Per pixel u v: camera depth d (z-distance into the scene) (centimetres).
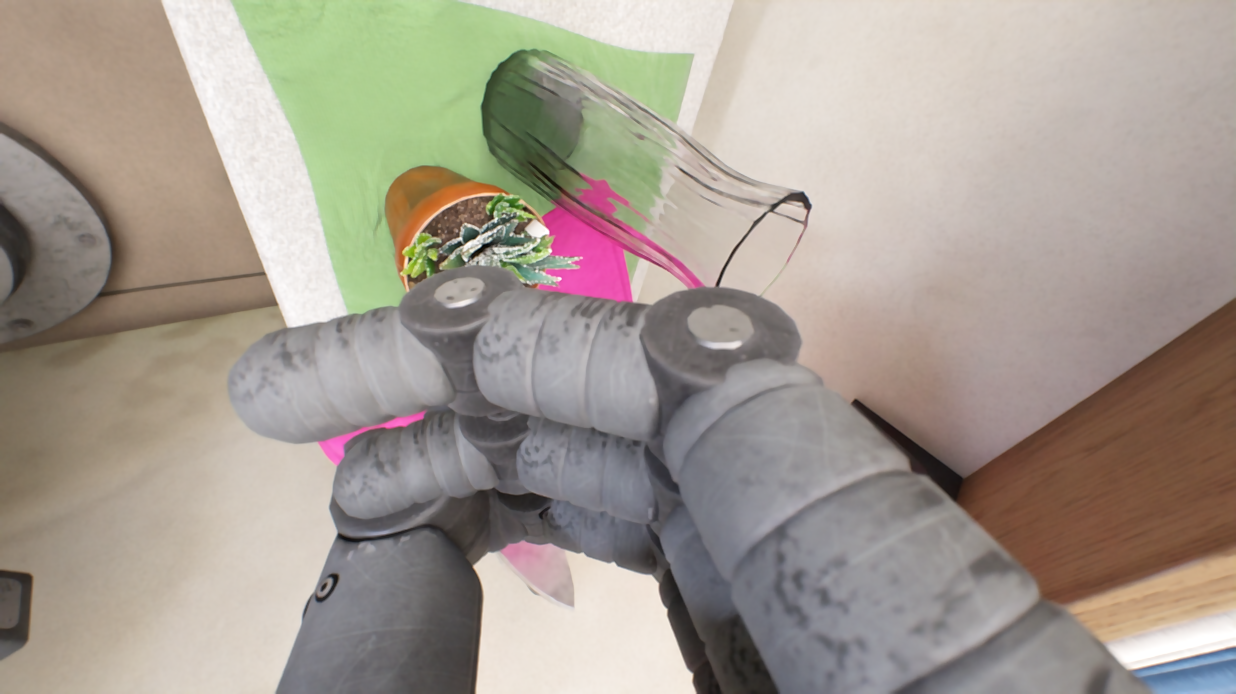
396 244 20.1
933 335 38.5
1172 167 25.7
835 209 41.6
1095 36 26.4
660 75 31.6
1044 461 29.6
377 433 6.5
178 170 74.9
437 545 5.9
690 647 6.1
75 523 58.3
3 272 59.8
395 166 23.3
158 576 56.5
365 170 22.4
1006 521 27.6
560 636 64.3
